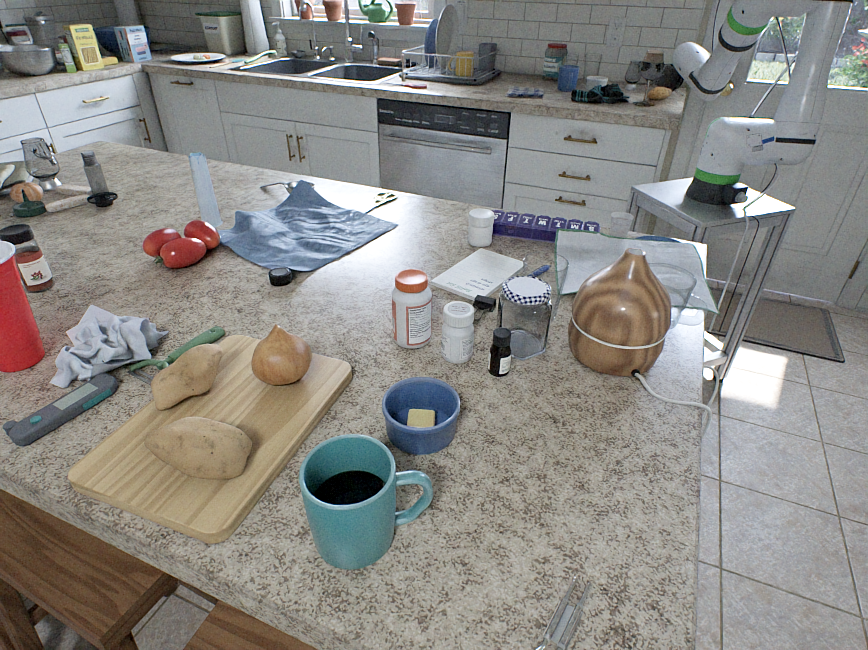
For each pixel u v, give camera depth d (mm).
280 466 585
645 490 575
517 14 2536
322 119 2528
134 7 3150
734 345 2031
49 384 705
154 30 3401
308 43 3031
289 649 714
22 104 2330
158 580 785
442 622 458
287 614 464
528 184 2289
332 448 505
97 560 815
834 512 1639
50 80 2404
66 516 568
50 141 2470
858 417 1984
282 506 553
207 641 714
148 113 2895
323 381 689
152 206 1208
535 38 2557
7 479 585
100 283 923
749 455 1824
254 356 653
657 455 616
